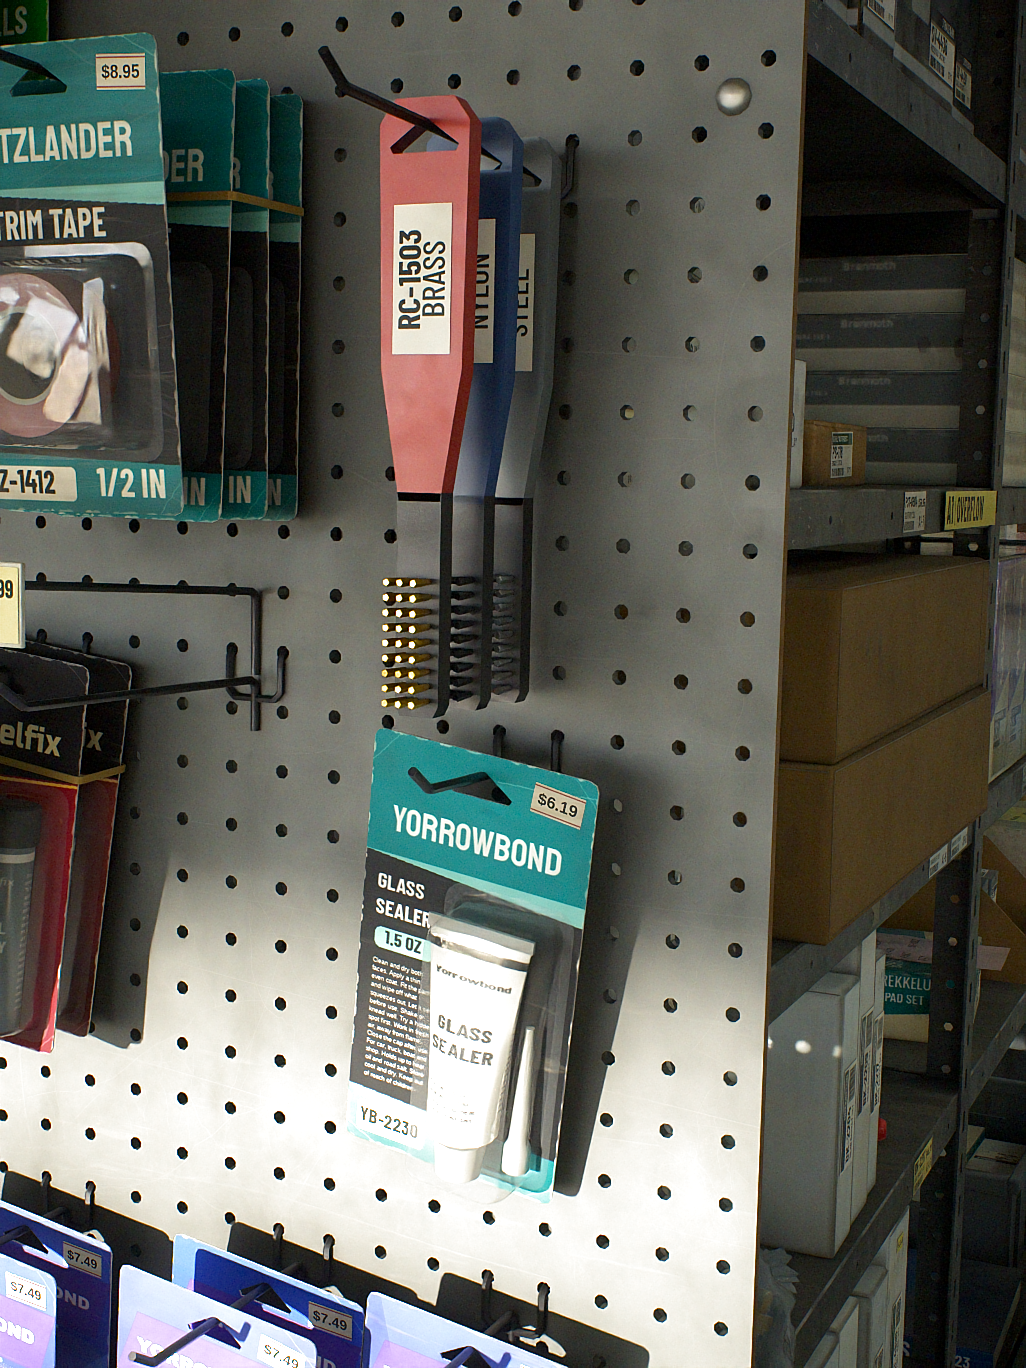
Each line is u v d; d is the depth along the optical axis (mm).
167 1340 754
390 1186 779
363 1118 760
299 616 770
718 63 671
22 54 667
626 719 712
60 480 699
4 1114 870
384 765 713
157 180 654
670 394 692
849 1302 1355
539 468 717
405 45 723
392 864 723
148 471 681
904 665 1225
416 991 733
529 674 728
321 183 745
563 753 725
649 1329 734
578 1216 743
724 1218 716
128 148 656
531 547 700
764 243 671
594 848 723
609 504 706
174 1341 753
